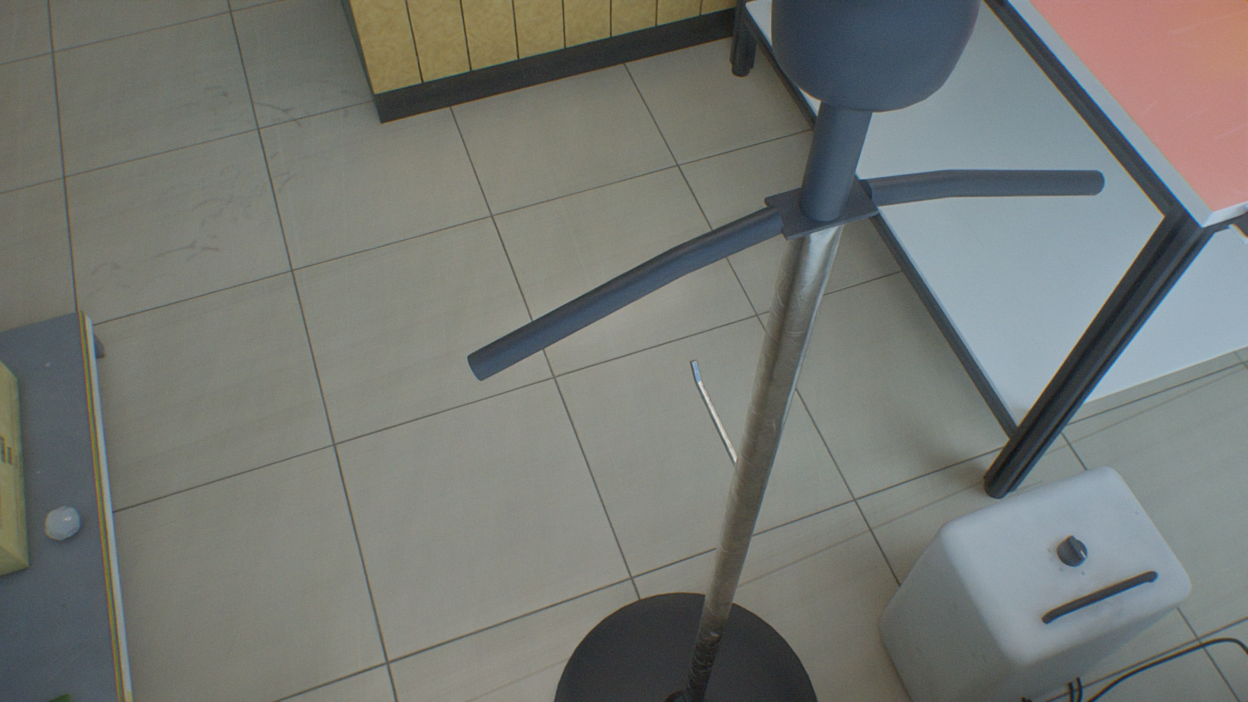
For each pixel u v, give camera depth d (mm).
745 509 942
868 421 2058
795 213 601
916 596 1582
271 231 2310
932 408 2075
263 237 2300
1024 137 2157
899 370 2123
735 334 2168
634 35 2545
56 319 2009
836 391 2095
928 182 619
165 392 2084
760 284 2239
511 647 1810
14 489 1771
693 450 2021
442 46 2359
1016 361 1858
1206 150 1275
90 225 2317
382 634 1821
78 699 1619
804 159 2437
